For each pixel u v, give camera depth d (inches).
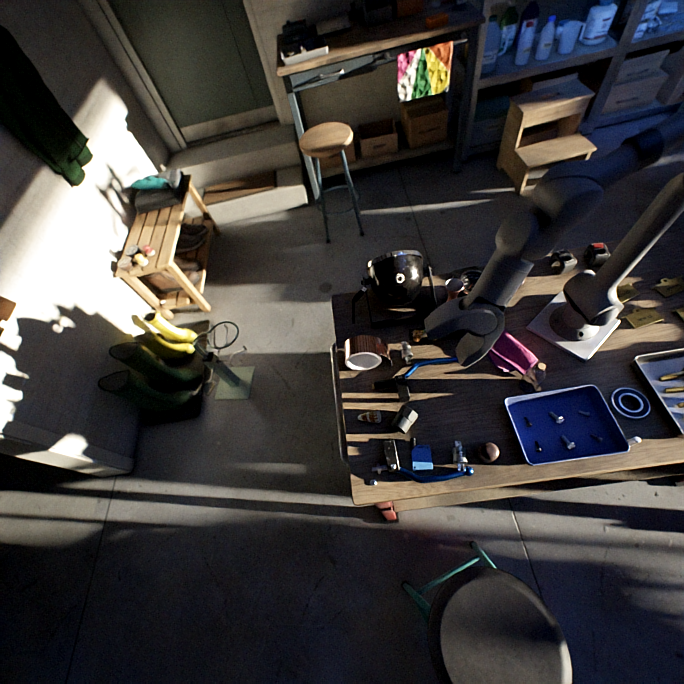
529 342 33.24
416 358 34.46
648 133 17.06
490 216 86.87
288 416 67.94
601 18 77.90
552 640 29.00
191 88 94.15
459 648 29.74
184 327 84.85
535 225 19.57
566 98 78.01
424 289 38.81
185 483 64.49
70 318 60.32
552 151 82.48
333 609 50.62
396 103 100.92
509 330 34.28
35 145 57.82
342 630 49.17
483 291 22.53
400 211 93.80
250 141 101.31
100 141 75.99
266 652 49.37
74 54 72.76
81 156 67.34
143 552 59.39
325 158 95.11
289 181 98.79
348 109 100.96
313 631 49.68
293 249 93.33
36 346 53.35
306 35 79.04
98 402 63.08
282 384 71.97
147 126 96.14
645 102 93.15
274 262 91.95
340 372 35.14
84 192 68.71
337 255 89.16
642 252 24.12
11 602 58.90
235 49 88.07
